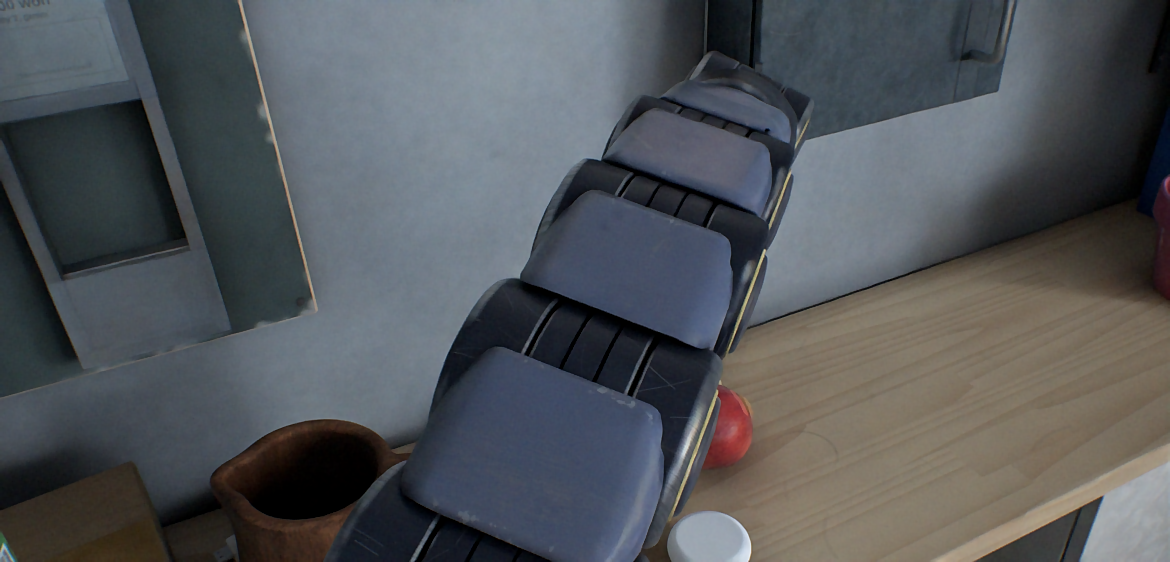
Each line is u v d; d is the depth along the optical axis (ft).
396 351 2.723
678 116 0.965
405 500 0.630
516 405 0.660
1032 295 3.507
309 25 2.165
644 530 0.640
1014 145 3.599
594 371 0.686
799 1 2.436
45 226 2.055
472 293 2.749
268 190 2.250
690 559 2.337
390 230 2.522
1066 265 3.683
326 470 2.189
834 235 3.368
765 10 2.399
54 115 1.957
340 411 2.734
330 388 2.679
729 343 0.832
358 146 2.364
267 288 2.373
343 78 2.262
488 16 2.357
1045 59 3.438
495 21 2.372
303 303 2.437
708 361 0.716
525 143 2.586
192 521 2.642
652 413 0.666
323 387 2.666
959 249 3.760
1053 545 3.043
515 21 2.397
